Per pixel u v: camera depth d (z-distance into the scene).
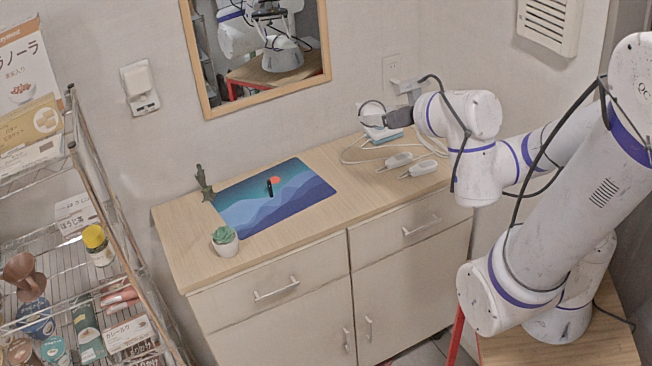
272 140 1.506
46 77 0.932
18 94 0.913
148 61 1.154
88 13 1.010
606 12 0.859
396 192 1.388
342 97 1.539
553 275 0.752
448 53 1.434
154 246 1.508
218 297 1.233
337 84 1.501
